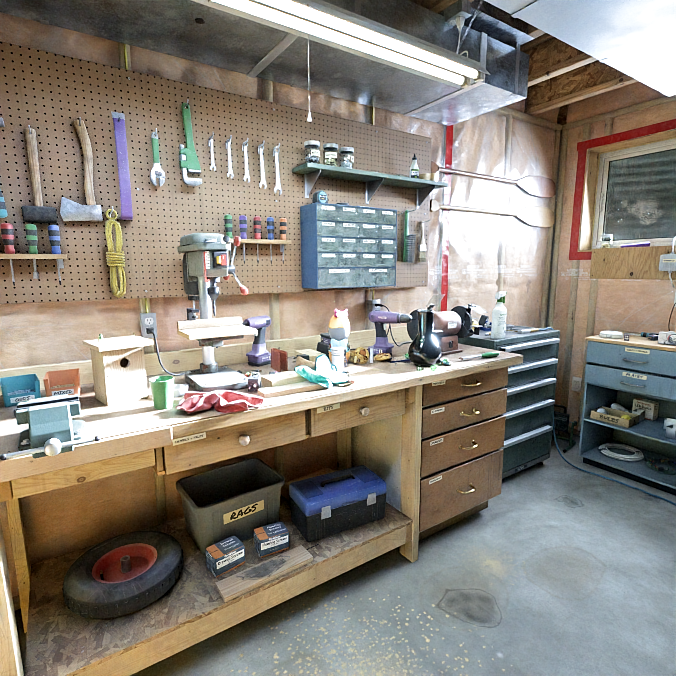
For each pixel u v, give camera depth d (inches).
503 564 76.59
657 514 91.63
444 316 85.47
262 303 84.24
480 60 76.78
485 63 77.50
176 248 71.55
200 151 71.61
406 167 96.40
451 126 104.39
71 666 48.27
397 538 74.44
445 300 111.41
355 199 89.98
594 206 130.16
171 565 59.65
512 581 72.47
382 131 91.47
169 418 50.42
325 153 80.48
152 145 65.83
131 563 62.24
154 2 53.78
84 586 55.18
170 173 69.50
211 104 71.58
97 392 57.58
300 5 47.29
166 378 55.42
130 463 48.27
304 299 88.26
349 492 71.94
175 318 74.94
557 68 93.61
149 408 54.13
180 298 75.29
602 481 105.88
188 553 67.33
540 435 110.59
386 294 100.90
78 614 54.17
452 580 72.82
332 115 86.51
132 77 64.79
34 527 66.76
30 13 55.99
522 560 77.63
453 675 55.86
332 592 70.35
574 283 131.12
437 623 64.04
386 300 100.42
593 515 91.46
